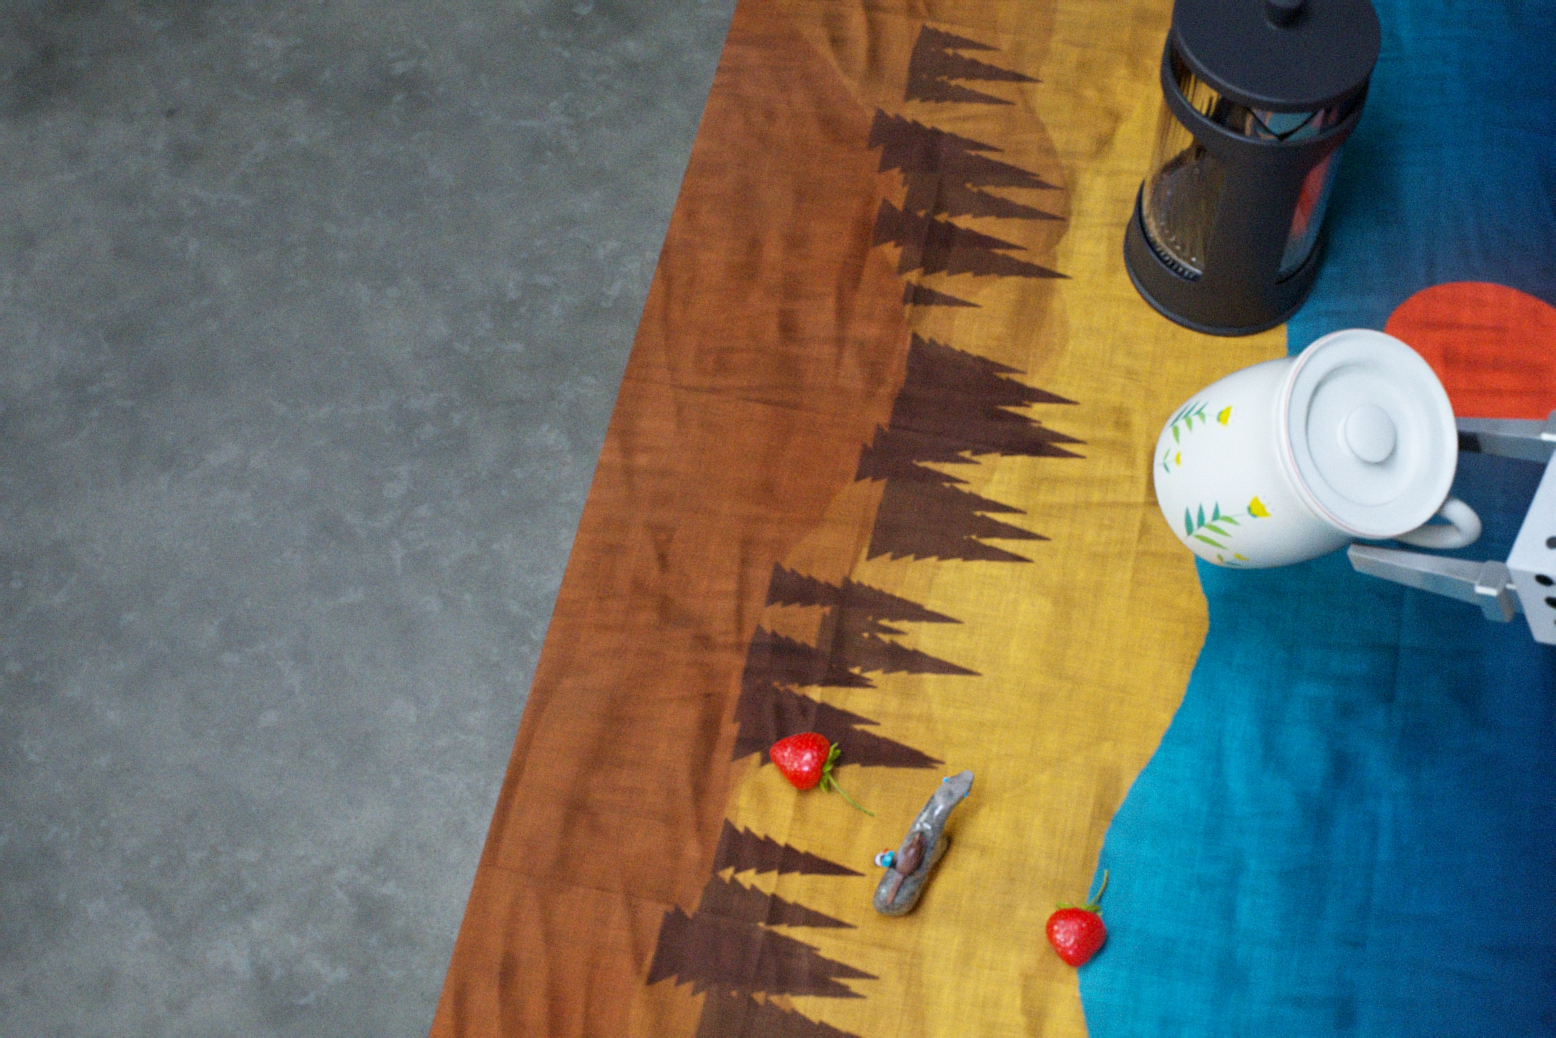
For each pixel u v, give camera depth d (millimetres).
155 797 2046
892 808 1215
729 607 1273
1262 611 1270
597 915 1187
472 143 2400
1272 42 1205
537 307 2300
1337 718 1239
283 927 1988
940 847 1177
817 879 1196
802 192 1409
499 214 2356
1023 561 1286
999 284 1376
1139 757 1229
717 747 1232
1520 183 1415
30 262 2331
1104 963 1173
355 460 2215
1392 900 1188
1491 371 1347
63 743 2072
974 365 1348
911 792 1220
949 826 1210
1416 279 1379
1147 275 1355
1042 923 1184
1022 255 1386
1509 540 1292
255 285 2315
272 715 2086
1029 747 1232
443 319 2293
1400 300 1371
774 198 1407
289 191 2372
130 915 1992
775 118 1437
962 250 1388
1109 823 1211
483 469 2210
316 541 2173
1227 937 1179
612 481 1311
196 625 2130
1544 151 1427
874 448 1321
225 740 2074
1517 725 1236
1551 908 1184
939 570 1283
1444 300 1371
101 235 2347
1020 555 1288
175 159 2394
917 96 1446
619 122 2413
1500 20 1480
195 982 1963
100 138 2409
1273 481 1011
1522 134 1434
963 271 1381
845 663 1256
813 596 1276
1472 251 1389
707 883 1195
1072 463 1316
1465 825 1208
